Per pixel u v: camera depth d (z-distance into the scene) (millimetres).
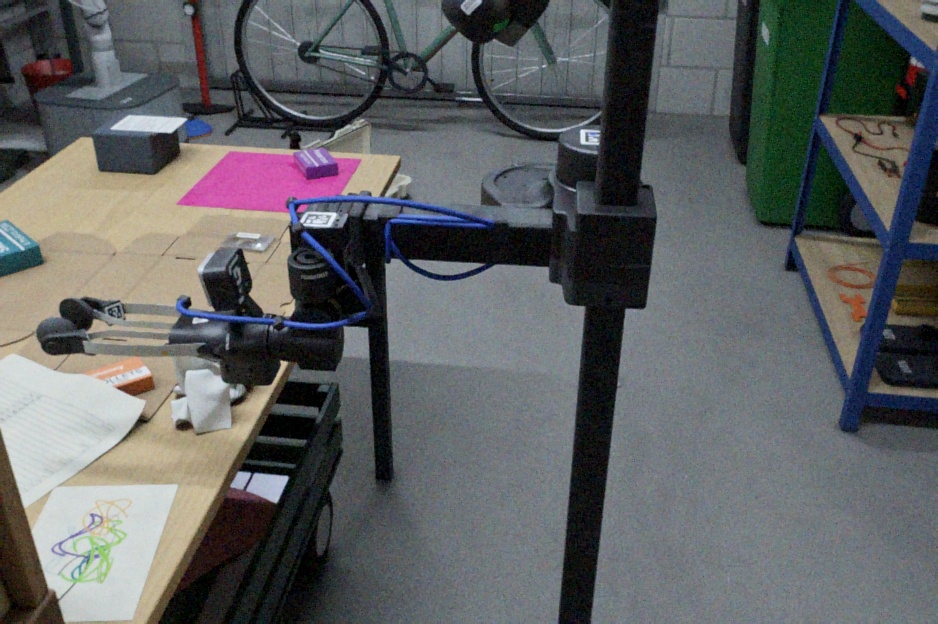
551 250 903
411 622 1776
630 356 2590
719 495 2097
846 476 2158
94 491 956
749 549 1952
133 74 3811
